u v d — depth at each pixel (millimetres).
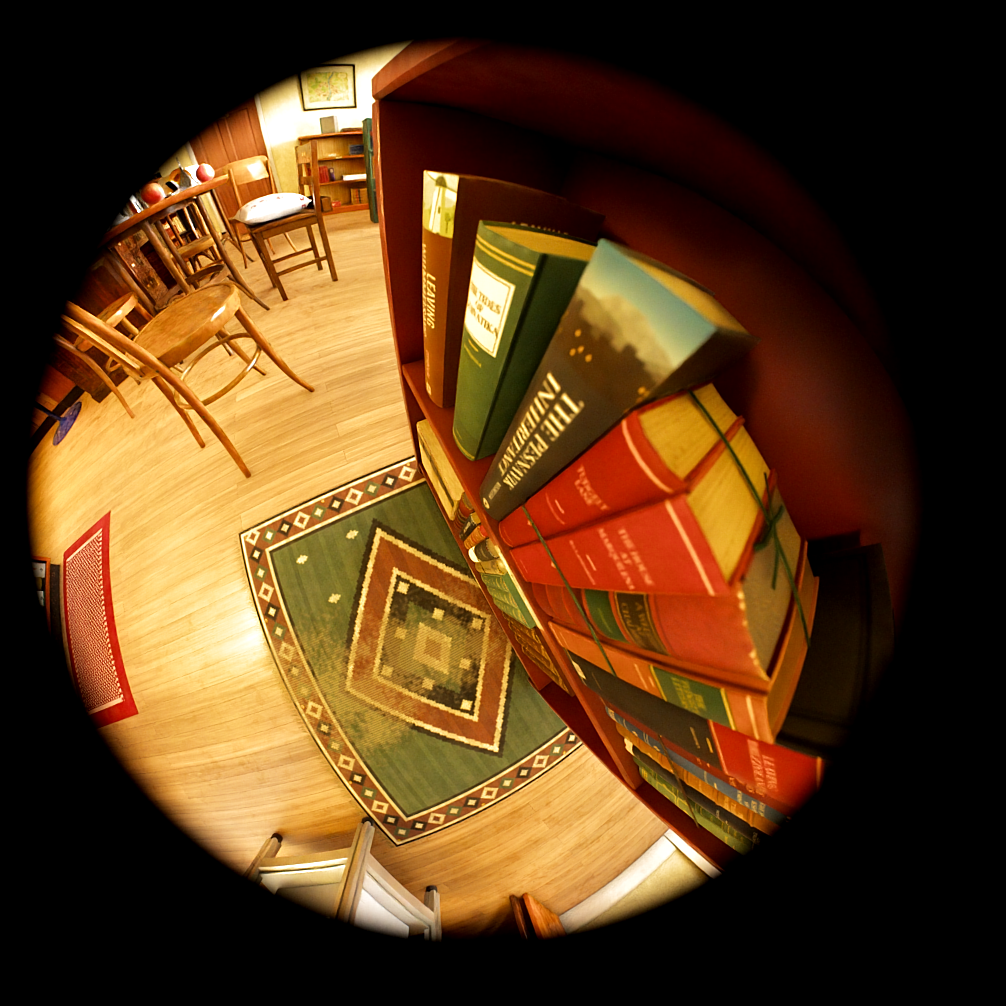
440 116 70
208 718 322
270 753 343
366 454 732
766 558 64
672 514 65
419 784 399
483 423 208
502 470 177
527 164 125
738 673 52
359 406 794
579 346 71
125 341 156
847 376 54
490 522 259
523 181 142
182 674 346
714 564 55
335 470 694
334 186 1639
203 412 403
